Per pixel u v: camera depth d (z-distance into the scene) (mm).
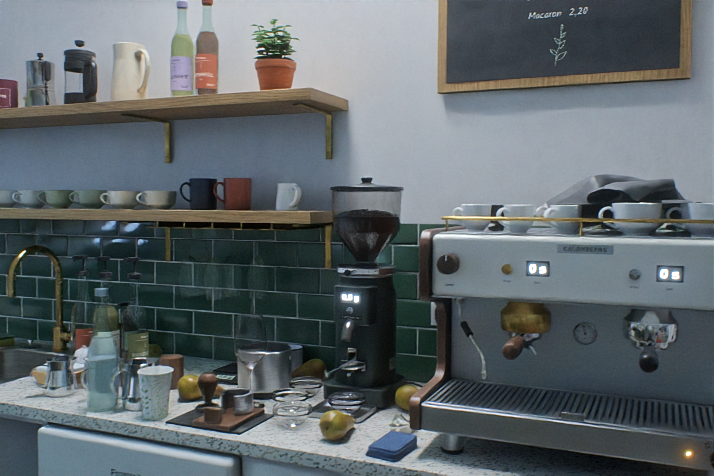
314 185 2082
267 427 1571
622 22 1707
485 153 1875
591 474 1305
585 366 1458
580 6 1744
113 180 2385
